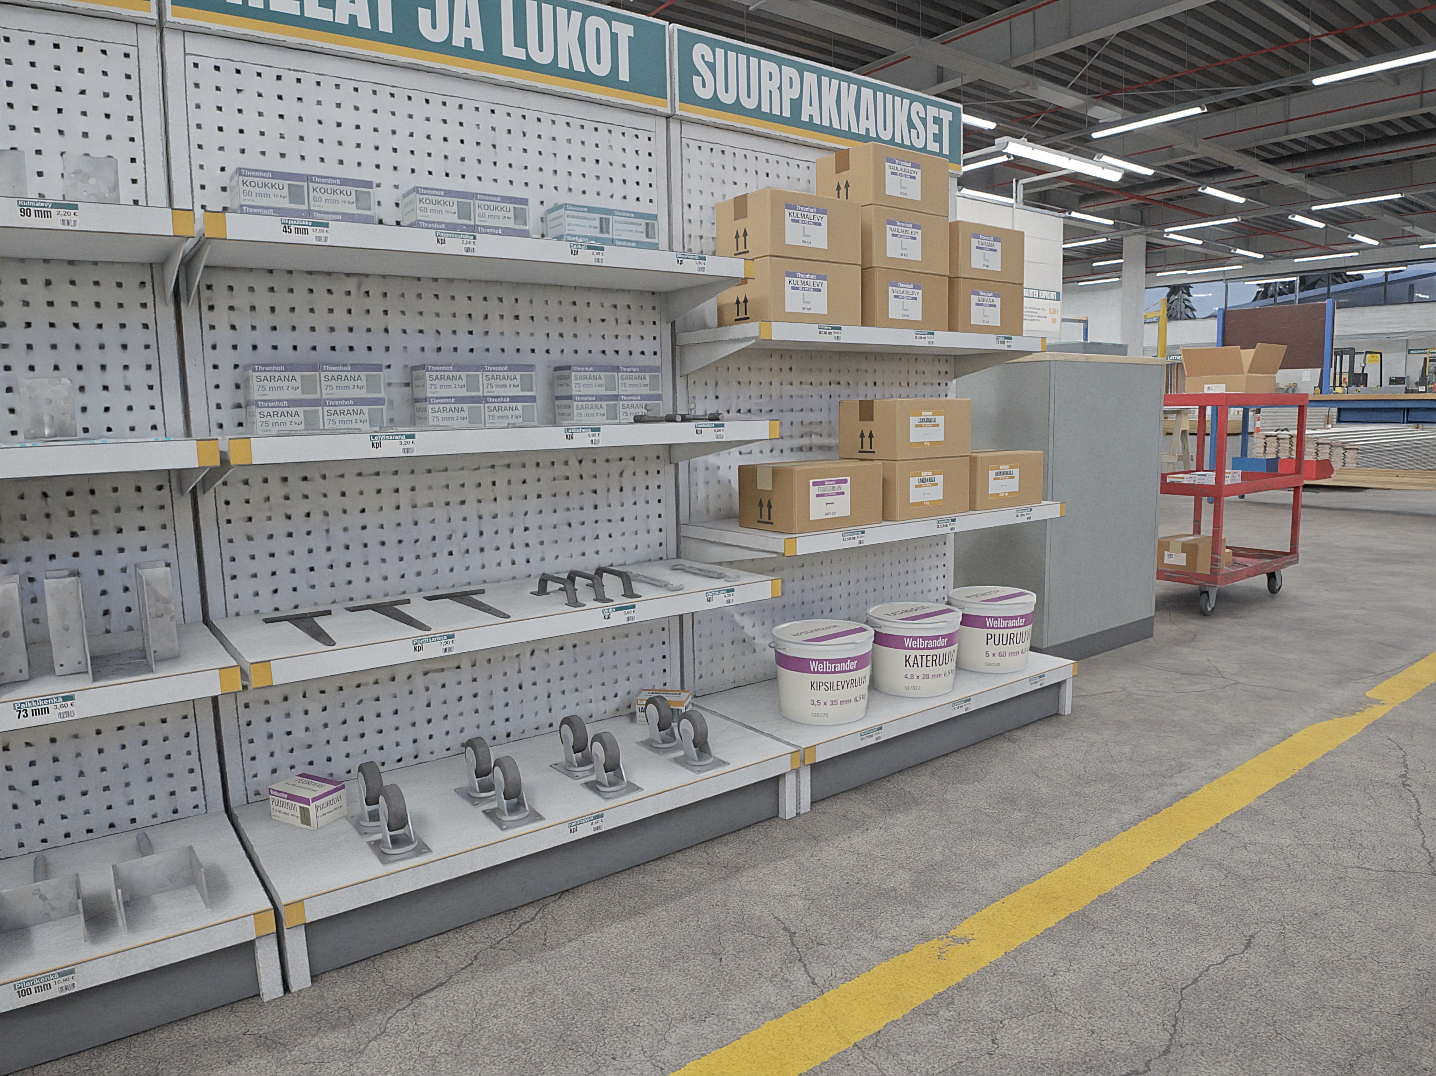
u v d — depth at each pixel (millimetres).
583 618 1621
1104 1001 1286
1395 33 11422
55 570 1309
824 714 2033
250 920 1280
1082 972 1357
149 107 1461
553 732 2031
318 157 1626
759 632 2365
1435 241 19596
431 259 1567
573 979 1376
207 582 1593
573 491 2006
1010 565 2973
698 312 2153
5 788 1434
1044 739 2334
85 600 1481
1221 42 11920
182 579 1568
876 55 12587
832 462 2095
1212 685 2733
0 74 1333
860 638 2029
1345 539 5543
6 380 1385
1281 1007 1249
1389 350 24727
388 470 1763
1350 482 6871
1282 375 27092
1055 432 2831
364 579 1756
